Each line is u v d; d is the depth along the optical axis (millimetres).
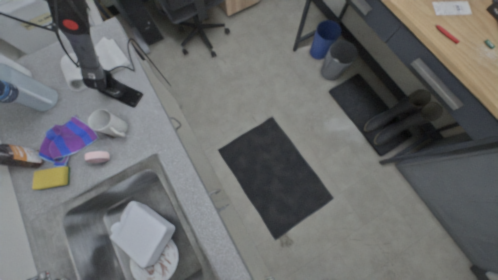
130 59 820
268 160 1627
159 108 771
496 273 1276
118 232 754
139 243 716
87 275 652
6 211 646
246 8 2034
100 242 759
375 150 1634
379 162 1611
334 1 1813
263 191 1564
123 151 728
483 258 1301
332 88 1761
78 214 721
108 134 696
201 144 1673
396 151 1640
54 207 678
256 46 1915
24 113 771
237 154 1642
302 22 1562
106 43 816
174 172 707
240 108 1753
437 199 1390
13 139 745
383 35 1025
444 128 1483
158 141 737
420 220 1504
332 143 1663
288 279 1414
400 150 1642
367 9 1004
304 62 1865
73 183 701
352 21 1755
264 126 1702
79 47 528
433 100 1490
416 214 1515
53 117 766
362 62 1858
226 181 1593
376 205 1534
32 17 888
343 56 1729
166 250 792
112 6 1946
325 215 1520
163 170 705
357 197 1551
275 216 1516
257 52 1898
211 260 634
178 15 1451
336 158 1631
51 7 411
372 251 1454
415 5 897
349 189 1567
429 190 1412
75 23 451
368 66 1847
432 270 1419
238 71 1847
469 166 1080
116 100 781
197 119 1730
